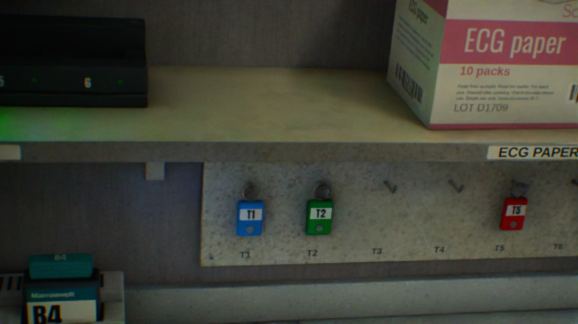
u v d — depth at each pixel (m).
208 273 1.275
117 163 1.172
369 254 1.302
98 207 1.194
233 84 1.085
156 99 1.019
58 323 1.115
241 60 1.146
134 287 1.247
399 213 1.282
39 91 0.958
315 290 1.303
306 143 0.950
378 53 1.181
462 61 0.988
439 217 1.299
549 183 1.314
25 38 0.997
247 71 1.132
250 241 1.251
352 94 1.095
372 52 1.179
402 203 1.276
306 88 1.098
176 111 0.993
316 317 1.325
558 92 1.036
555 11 0.989
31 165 1.149
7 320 1.110
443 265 1.356
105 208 1.197
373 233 1.288
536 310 1.409
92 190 1.182
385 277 1.335
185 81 1.079
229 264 1.260
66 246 1.210
